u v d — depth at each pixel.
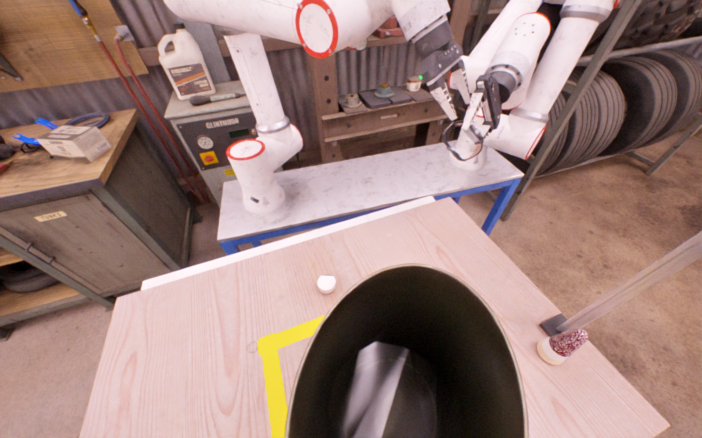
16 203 0.980
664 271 0.350
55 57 1.219
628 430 0.434
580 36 0.707
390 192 0.955
